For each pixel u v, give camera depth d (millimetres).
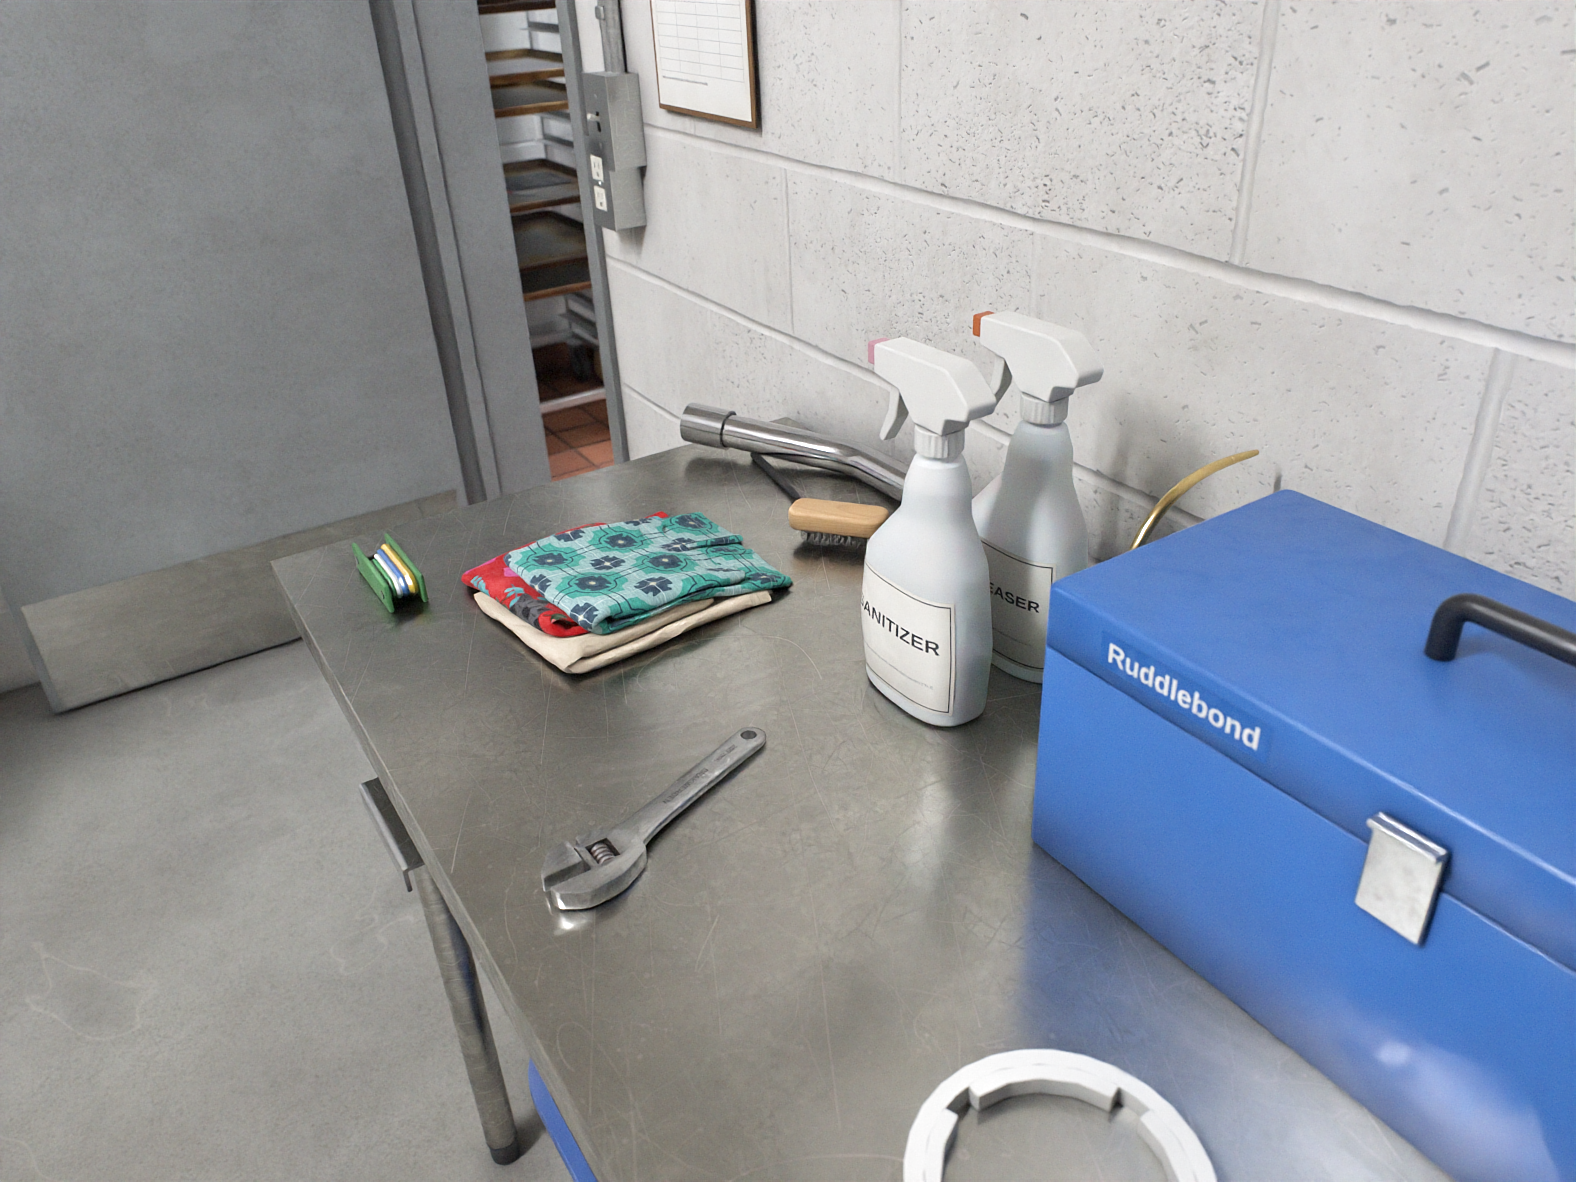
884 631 872
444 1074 1697
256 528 2588
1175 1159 554
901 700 886
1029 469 846
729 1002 661
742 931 707
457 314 2676
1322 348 798
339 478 2643
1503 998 498
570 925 717
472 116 2535
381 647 1004
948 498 796
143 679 2584
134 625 2528
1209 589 656
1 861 2133
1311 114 754
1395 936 536
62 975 1891
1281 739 558
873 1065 621
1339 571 667
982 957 681
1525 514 715
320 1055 1735
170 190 2245
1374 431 784
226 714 2506
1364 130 728
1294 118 764
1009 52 956
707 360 1580
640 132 1533
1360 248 753
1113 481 1004
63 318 2234
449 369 2731
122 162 2185
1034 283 1012
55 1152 1613
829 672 942
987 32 970
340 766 2333
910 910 716
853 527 1103
